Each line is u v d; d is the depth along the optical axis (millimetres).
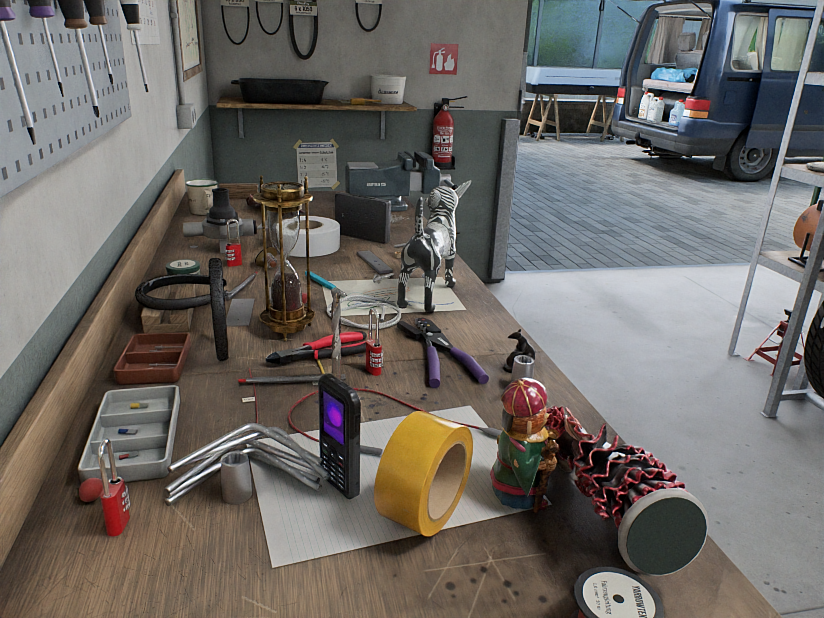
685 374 2923
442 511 643
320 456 698
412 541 630
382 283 1292
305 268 1361
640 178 7390
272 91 2974
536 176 7256
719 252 4749
